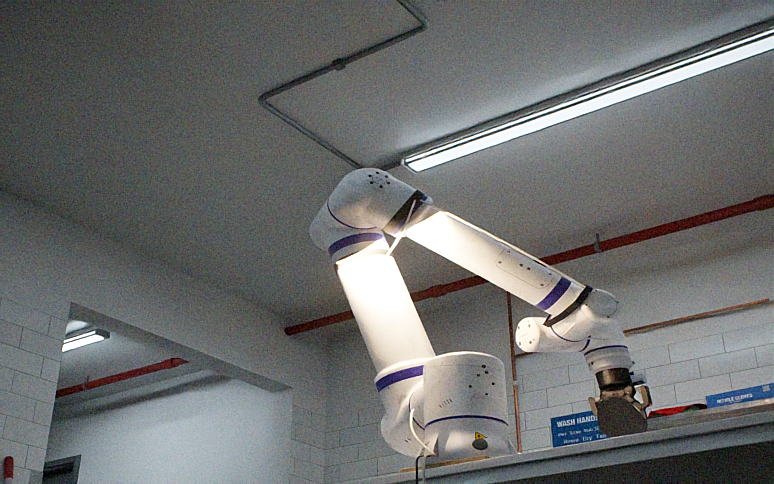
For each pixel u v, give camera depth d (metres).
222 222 3.929
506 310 4.467
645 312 4.073
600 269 4.276
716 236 4.028
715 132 3.354
